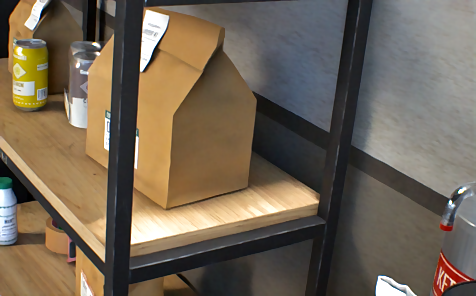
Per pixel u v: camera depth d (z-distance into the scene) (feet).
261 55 4.473
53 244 5.549
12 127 4.521
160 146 3.698
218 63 3.754
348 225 4.054
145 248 3.494
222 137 3.875
